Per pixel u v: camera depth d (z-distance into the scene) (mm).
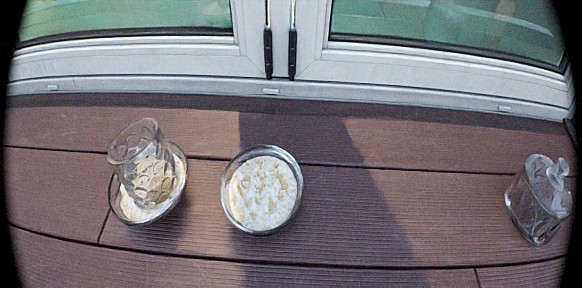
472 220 446
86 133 542
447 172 516
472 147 547
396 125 577
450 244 421
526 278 382
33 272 363
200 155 516
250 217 401
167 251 406
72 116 572
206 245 413
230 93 616
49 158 499
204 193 467
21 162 490
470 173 516
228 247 412
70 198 448
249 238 421
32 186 457
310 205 458
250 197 422
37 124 556
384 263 404
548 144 562
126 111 583
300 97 615
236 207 411
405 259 407
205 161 507
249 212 405
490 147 549
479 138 563
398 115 596
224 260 412
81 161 498
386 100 615
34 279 356
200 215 442
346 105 610
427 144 548
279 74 591
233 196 422
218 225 433
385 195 474
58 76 606
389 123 580
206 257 409
